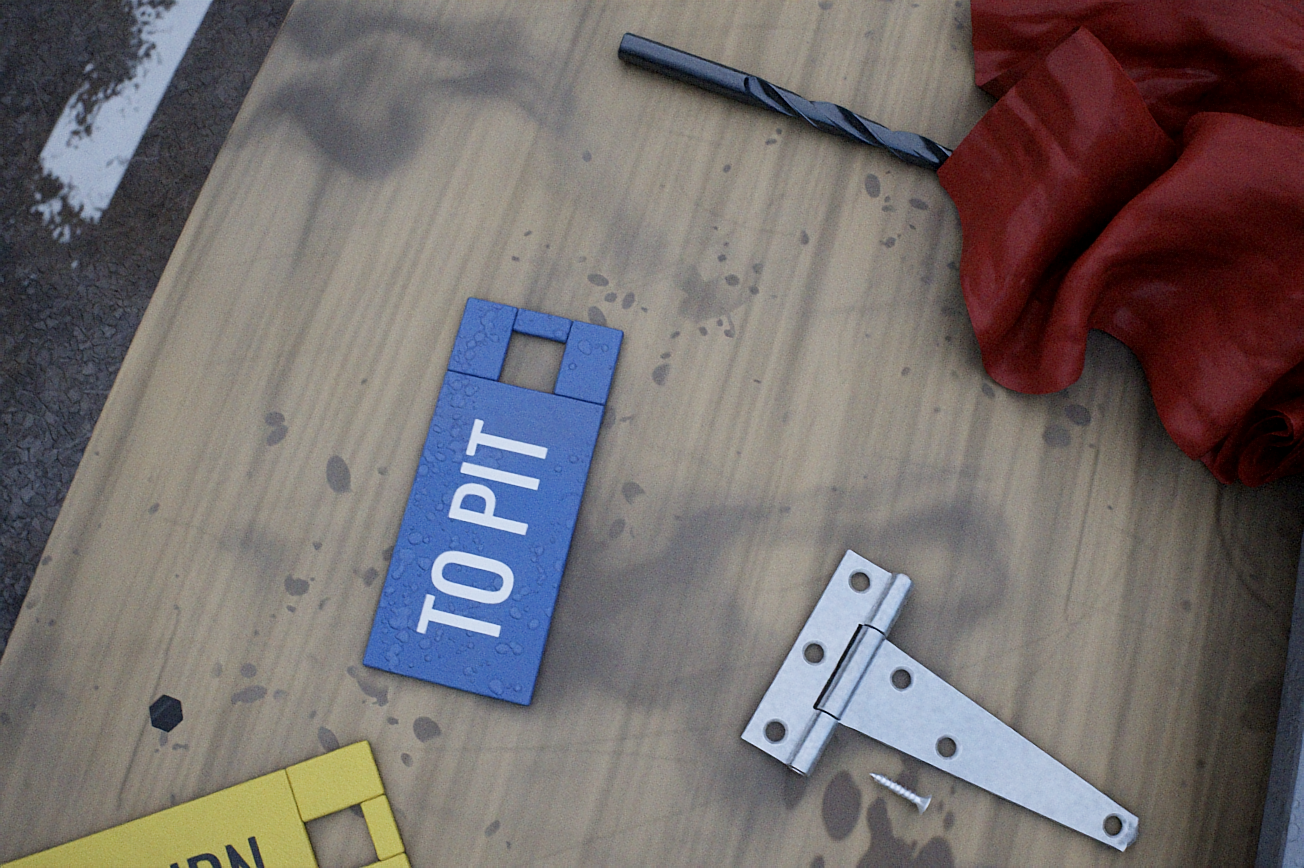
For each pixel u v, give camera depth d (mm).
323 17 413
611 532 364
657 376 378
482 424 369
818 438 374
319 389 374
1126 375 383
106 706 344
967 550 365
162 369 374
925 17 420
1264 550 367
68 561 356
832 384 379
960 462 373
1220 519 370
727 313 385
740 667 353
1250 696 354
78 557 356
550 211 393
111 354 1276
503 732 346
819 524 366
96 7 1405
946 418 377
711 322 384
